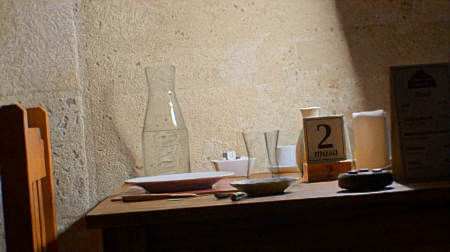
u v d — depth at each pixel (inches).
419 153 72.02
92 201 97.68
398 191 65.78
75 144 97.54
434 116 72.56
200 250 66.78
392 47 98.17
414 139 72.14
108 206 71.06
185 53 97.74
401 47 98.19
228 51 97.82
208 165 97.85
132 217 65.42
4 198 73.03
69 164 97.55
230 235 66.82
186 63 97.75
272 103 97.95
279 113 97.97
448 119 72.63
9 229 73.06
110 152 97.64
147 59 97.66
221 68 97.83
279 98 97.96
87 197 97.64
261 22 97.89
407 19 98.20
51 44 97.46
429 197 65.82
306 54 98.00
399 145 71.97
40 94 97.52
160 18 97.68
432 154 72.11
